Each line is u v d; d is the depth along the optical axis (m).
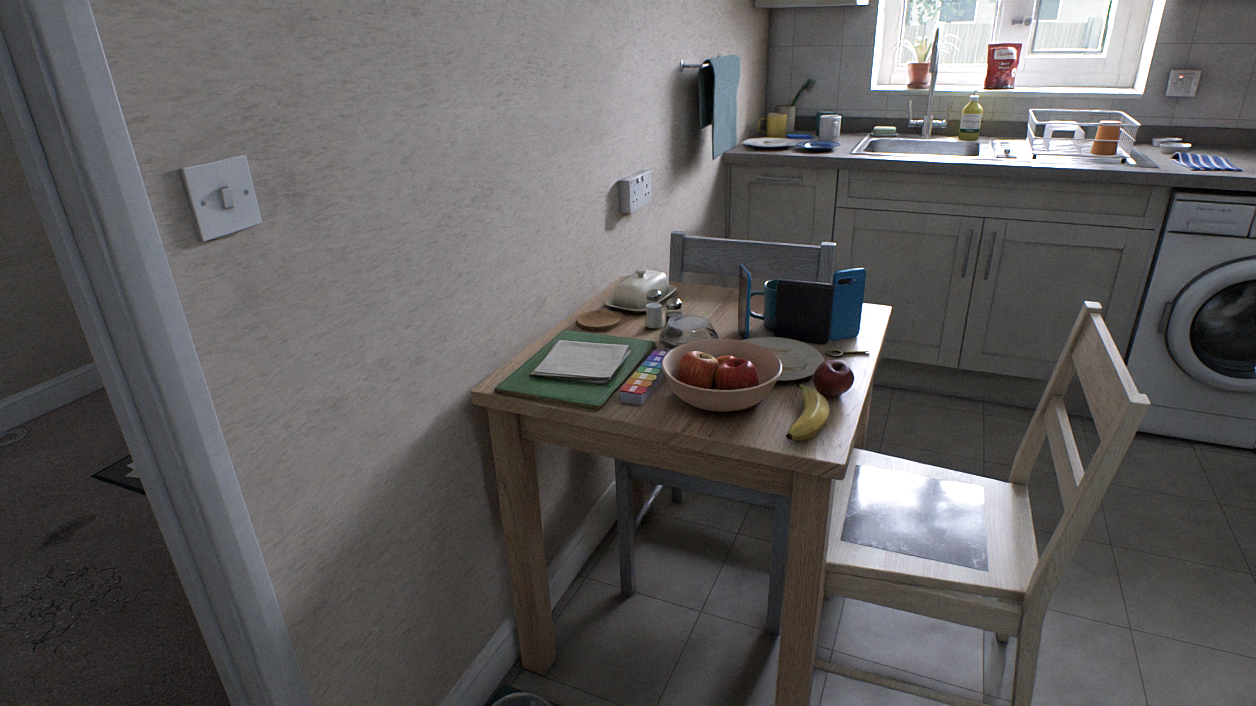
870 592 1.318
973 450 2.429
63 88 0.673
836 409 1.233
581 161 1.669
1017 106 2.725
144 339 0.786
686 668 1.659
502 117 1.357
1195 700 1.517
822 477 1.128
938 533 1.379
